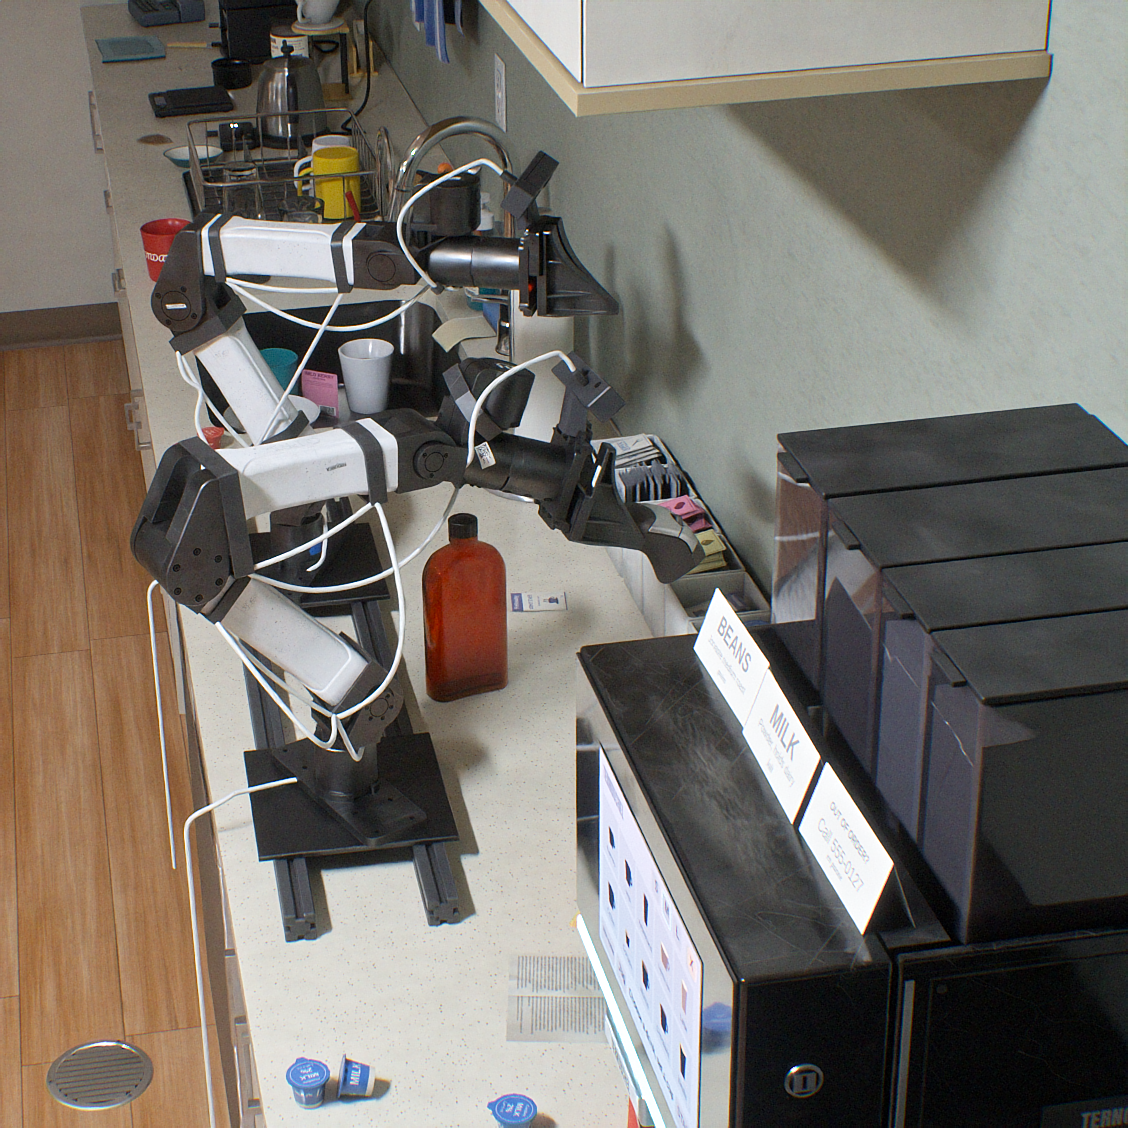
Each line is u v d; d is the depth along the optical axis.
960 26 1.669
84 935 3.623
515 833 2.305
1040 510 1.375
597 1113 1.928
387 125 4.539
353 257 2.540
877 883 1.244
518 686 2.565
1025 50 1.684
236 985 2.626
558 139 3.362
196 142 4.489
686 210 2.711
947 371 1.947
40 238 5.781
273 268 2.586
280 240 2.568
